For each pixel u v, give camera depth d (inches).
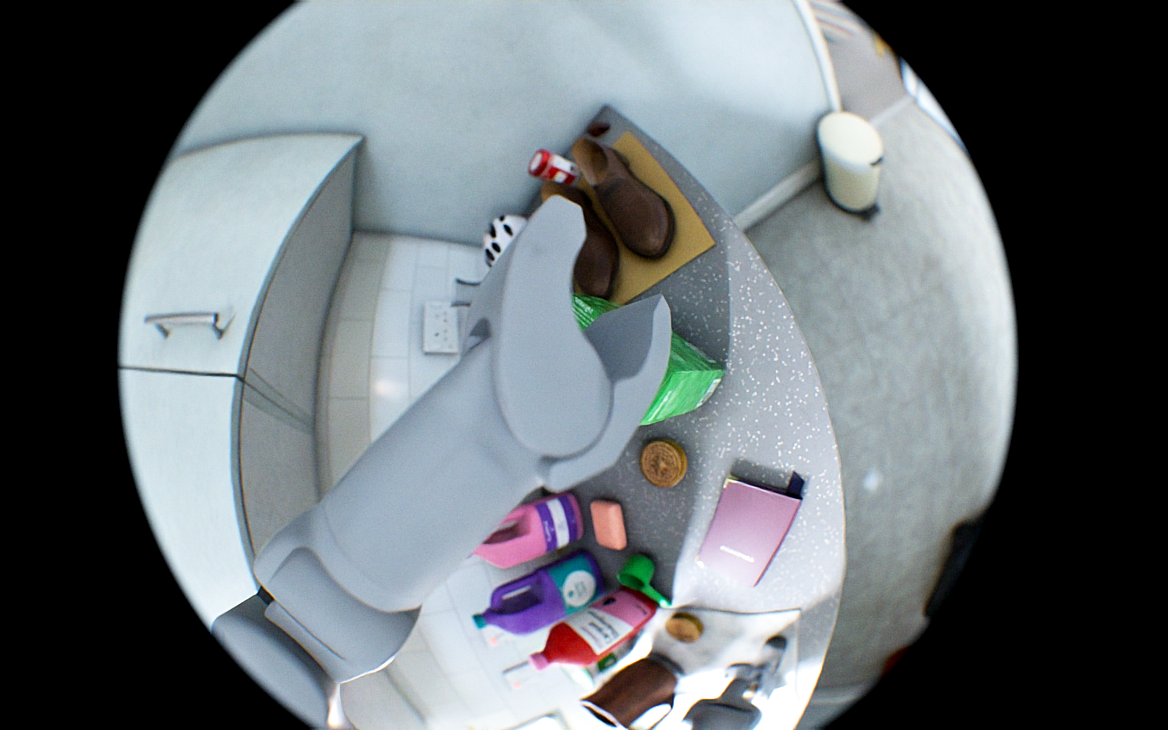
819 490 6.07
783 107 12.76
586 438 3.59
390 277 22.42
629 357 5.03
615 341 5.81
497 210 26.71
